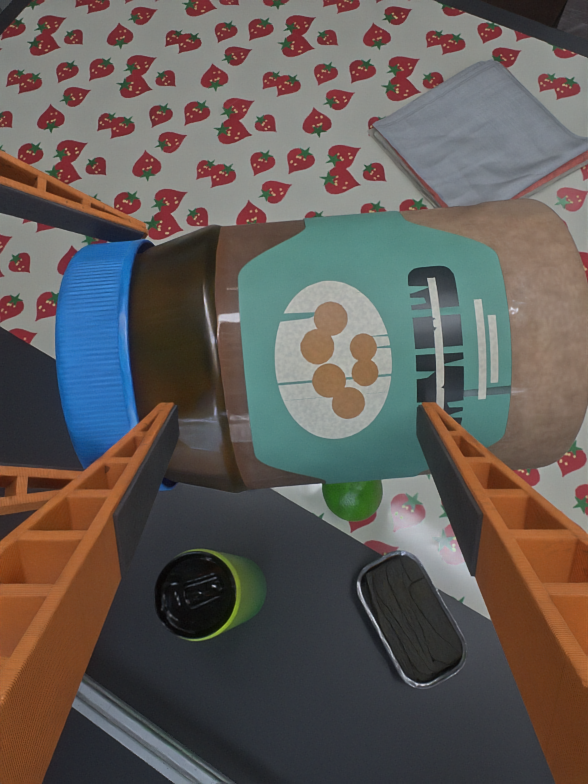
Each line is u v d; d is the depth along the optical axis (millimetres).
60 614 88
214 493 554
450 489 134
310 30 709
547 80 665
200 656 512
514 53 679
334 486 491
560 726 80
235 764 486
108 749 495
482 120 639
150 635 520
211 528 544
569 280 173
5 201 196
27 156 681
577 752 75
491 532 109
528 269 175
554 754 82
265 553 534
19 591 91
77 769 492
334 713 492
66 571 95
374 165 646
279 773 482
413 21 703
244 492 552
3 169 197
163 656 514
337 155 653
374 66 687
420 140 637
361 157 651
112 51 719
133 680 510
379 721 488
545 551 105
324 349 172
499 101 645
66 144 682
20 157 681
